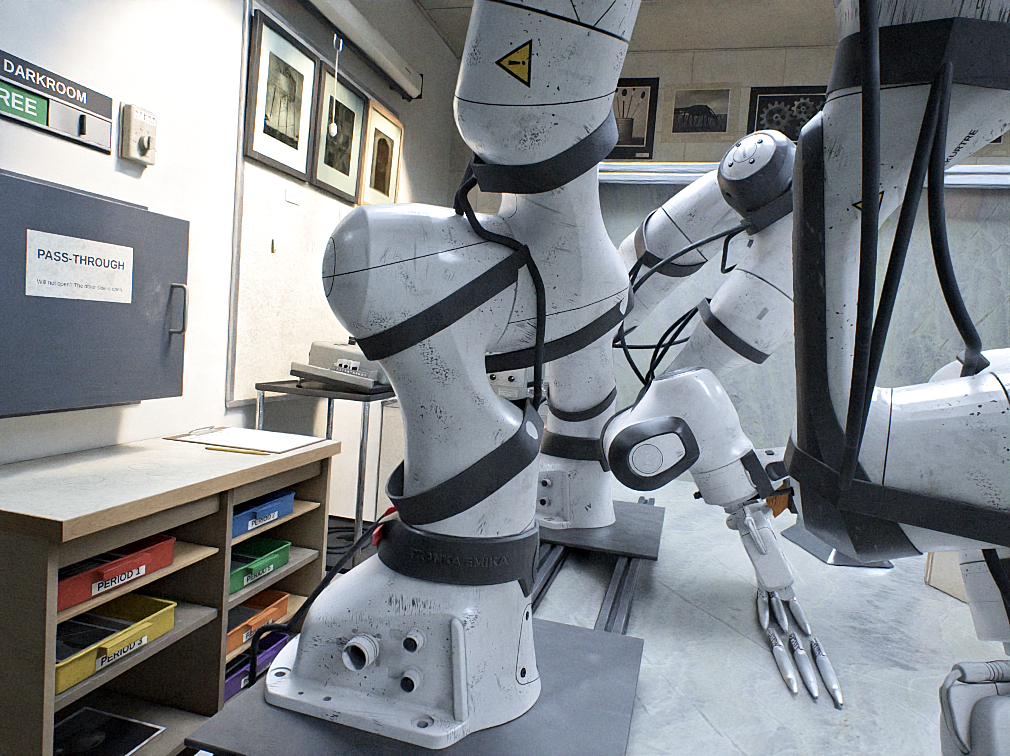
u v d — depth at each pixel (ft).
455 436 1.585
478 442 1.587
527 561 1.686
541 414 8.788
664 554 3.406
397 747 1.504
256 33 5.834
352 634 1.645
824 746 1.837
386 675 1.625
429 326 1.506
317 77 6.803
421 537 1.624
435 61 10.103
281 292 6.697
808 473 1.217
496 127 1.415
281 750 1.463
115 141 4.673
